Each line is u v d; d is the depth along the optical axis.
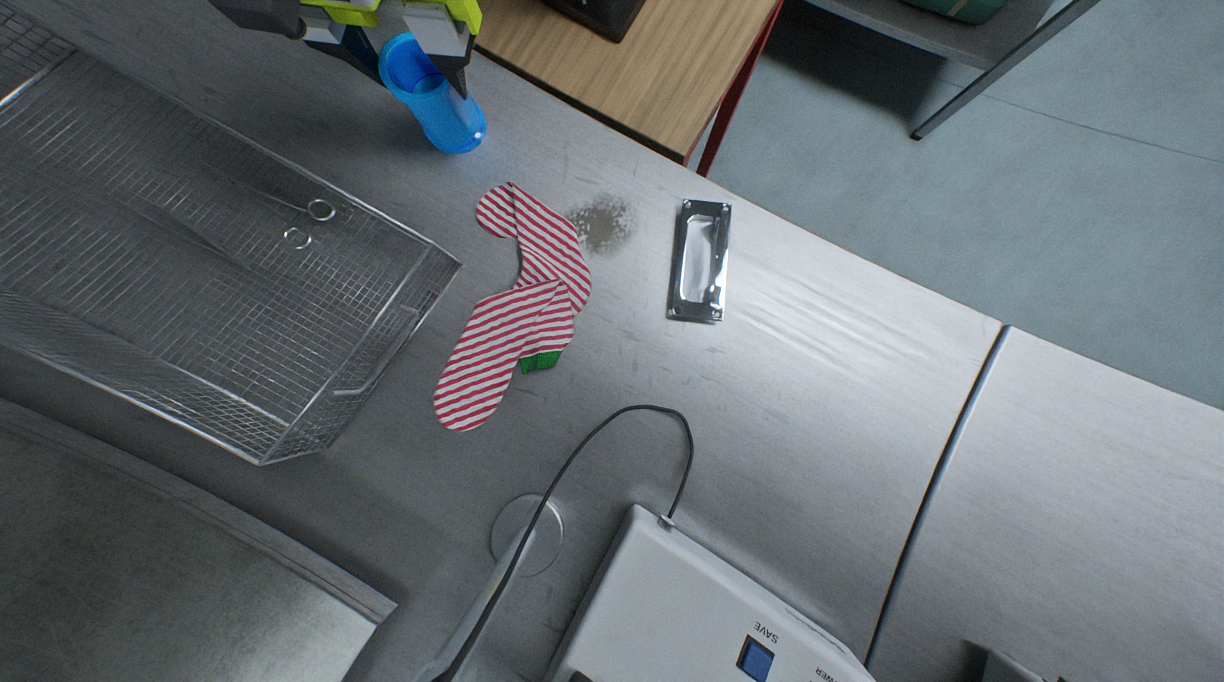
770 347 0.419
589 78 0.505
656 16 0.520
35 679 0.342
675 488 0.394
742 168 1.461
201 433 0.339
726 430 0.404
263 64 0.478
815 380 0.413
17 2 0.483
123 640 0.344
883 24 1.234
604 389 0.412
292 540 0.376
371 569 0.383
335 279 0.431
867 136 1.479
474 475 0.397
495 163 0.459
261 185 0.453
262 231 0.443
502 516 0.379
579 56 0.511
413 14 0.311
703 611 0.324
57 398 0.414
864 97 1.507
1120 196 1.427
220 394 0.413
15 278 0.433
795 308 0.427
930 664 0.371
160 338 0.423
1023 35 1.215
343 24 0.351
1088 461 0.401
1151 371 1.328
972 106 1.494
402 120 0.468
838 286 0.431
